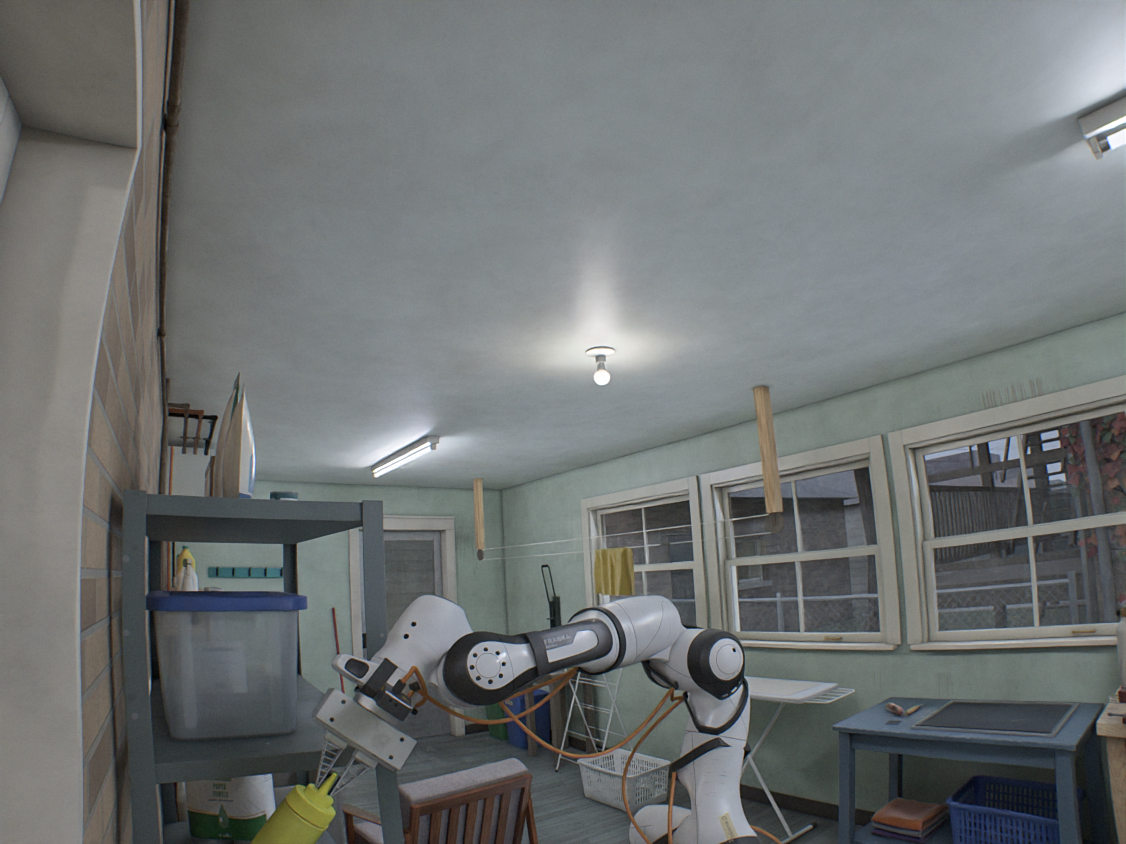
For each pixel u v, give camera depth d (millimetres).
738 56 957
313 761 876
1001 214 1440
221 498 884
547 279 1818
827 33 887
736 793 943
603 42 924
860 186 1358
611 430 3948
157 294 1354
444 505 6104
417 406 3113
